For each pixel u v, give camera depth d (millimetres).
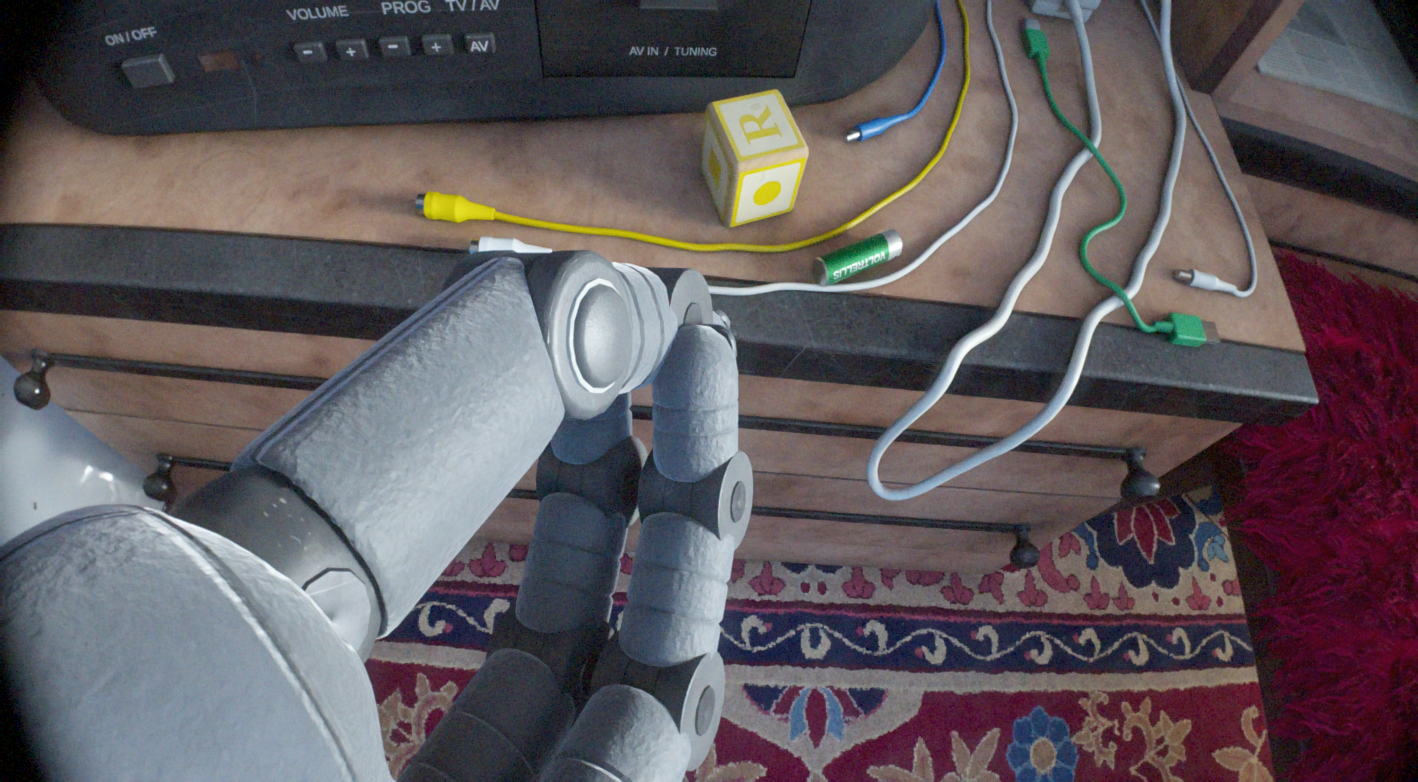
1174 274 394
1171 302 385
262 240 320
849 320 347
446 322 100
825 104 408
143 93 314
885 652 729
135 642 52
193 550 61
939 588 766
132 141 334
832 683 709
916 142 405
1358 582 423
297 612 66
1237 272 404
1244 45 437
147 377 415
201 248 314
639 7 324
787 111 340
